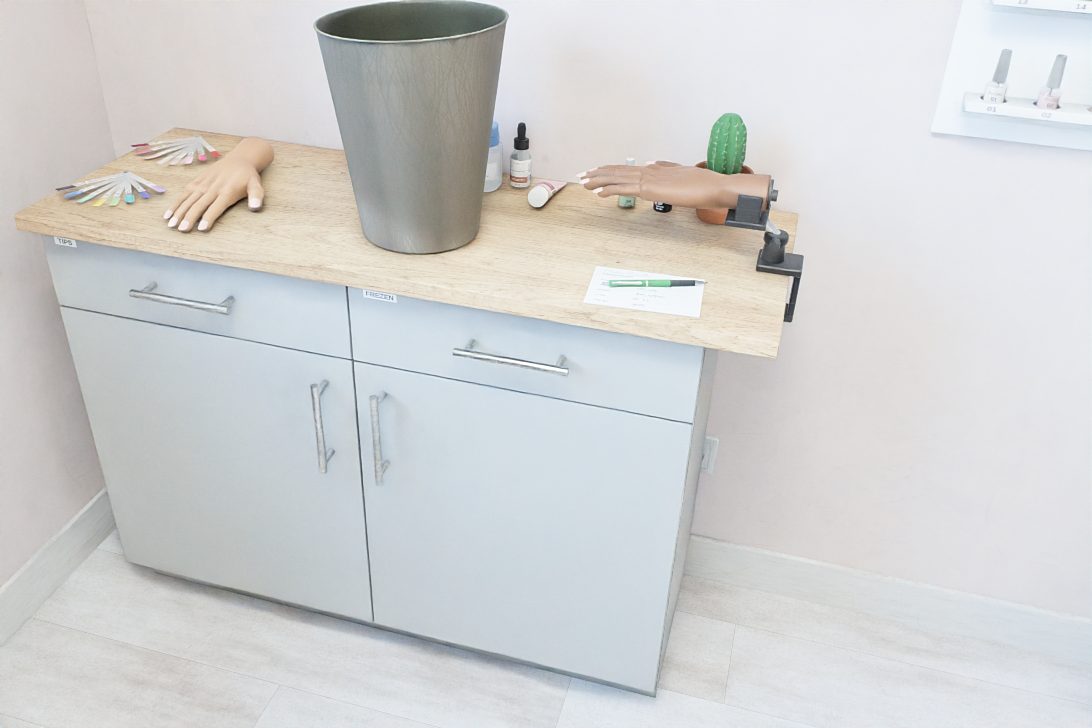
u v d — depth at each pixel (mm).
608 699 1711
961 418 1645
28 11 1583
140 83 1751
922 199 1478
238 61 1675
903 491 1748
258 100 1703
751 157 1517
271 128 1725
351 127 1260
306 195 1521
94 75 1755
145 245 1388
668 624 1661
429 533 1569
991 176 1434
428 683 1727
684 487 1407
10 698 1671
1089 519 1675
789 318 1380
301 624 1831
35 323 1721
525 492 1468
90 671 1724
